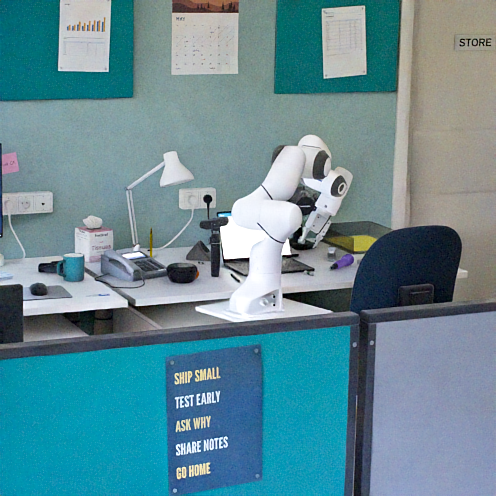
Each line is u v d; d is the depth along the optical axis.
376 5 6.290
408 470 3.205
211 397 2.964
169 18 5.939
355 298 5.164
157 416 2.924
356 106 6.377
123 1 5.816
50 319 5.403
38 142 5.812
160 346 2.897
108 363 2.857
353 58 6.292
